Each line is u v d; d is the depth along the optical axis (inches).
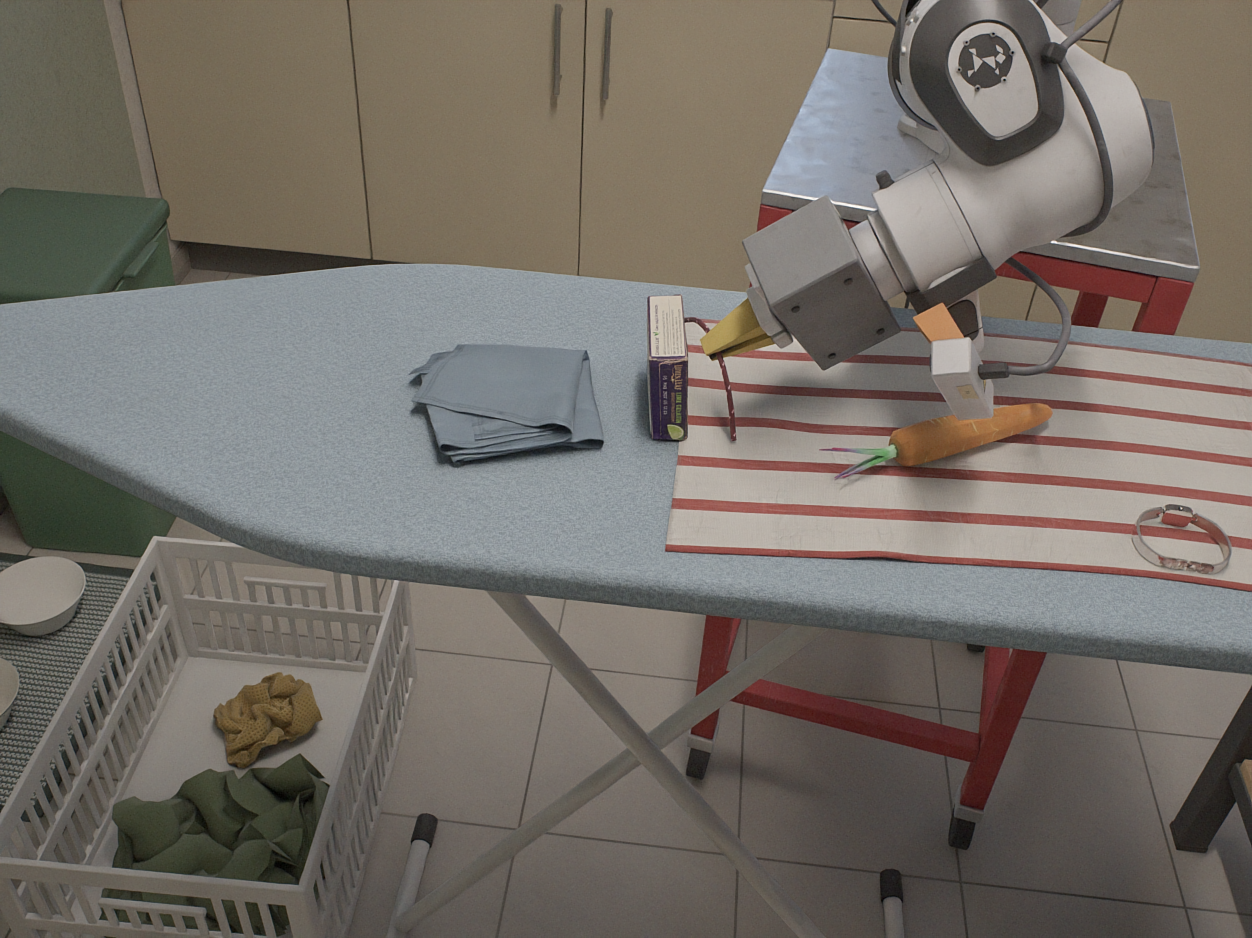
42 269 66.98
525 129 93.08
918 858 64.14
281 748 67.15
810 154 47.60
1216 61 84.46
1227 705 73.62
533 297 40.44
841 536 31.81
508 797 65.78
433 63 90.49
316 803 60.67
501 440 33.60
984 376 30.37
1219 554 32.06
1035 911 62.02
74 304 38.65
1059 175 30.15
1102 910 62.26
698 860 63.36
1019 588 30.72
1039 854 64.70
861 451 33.32
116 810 59.73
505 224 98.45
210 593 76.45
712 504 32.56
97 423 33.95
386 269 41.36
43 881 50.97
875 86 53.59
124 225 71.30
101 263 67.80
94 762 60.38
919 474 34.08
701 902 61.47
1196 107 86.65
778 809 66.10
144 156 96.66
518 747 68.43
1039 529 32.48
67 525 76.99
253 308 39.01
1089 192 30.36
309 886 50.79
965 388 30.26
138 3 89.83
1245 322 97.09
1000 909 62.02
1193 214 91.79
